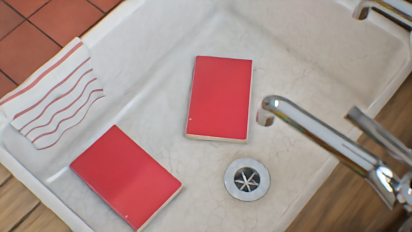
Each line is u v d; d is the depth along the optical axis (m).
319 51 1.055
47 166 0.992
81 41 0.882
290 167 1.018
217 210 0.979
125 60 0.991
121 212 0.959
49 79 0.848
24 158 0.911
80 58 0.873
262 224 0.966
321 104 1.082
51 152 0.974
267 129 1.056
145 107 1.080
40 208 0.715
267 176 1.008
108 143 1.025
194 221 0.969
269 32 1.125
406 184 0.469
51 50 1.924
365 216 0.702
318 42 1.038
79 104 0.935
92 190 0.998
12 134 0.847
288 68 1.123
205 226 0.965
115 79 1.003
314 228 0.695
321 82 1.101
